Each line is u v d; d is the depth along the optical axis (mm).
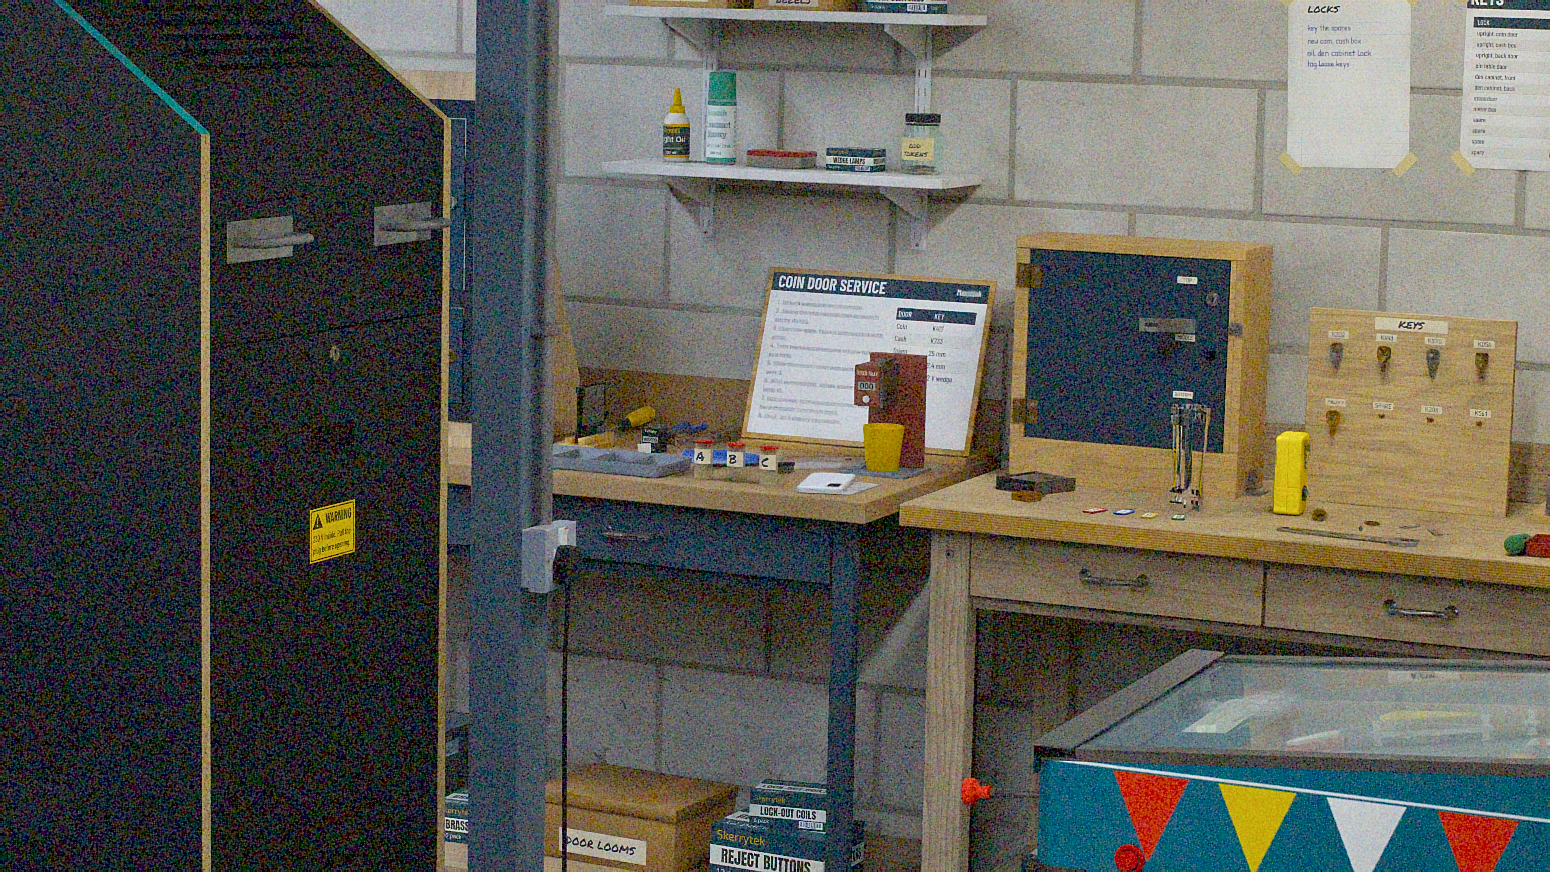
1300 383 5521
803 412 5782
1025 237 5421
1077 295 5394
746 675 6029
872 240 5821
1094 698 5744
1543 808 3220
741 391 5942
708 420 5978
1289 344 5521
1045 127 5658
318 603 4060
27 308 3879
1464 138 5353
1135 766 3396
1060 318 5411
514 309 4308
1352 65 5417
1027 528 5114
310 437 4012
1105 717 3564
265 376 3909
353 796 4174
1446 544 4934
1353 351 5270
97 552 3878
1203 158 5546
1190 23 5527
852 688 5292
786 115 5861
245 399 3874
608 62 6001
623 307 6045
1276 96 5479
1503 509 5197
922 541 5847
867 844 5869
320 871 4470
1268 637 5032
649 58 5964
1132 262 5347
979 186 5722
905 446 5550
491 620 4379
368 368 4125
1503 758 3252
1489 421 5190
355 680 4156
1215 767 3359
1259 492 5385
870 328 5769
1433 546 4913
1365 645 4968
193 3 4064
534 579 4340
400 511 4226
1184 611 5063
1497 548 4908
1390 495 5272
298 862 4075
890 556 5877
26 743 3957
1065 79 5634
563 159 6064
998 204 5713
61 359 3867
